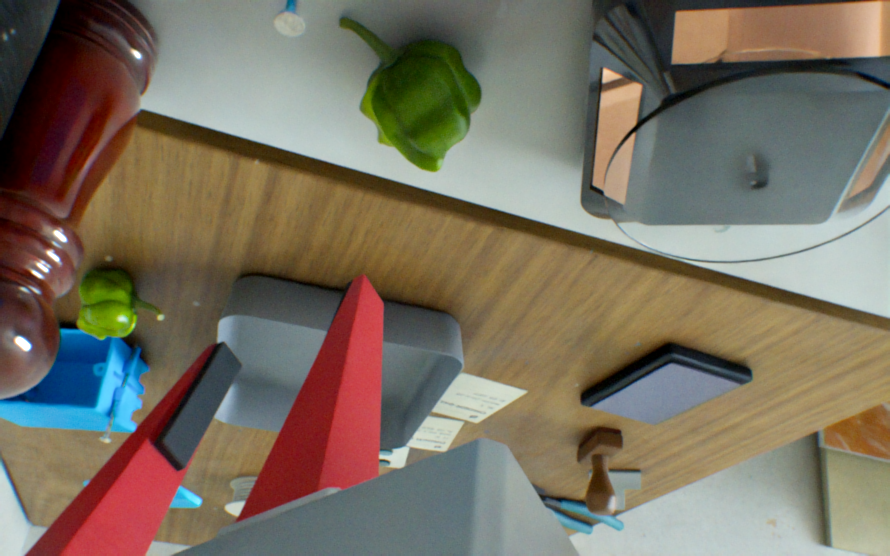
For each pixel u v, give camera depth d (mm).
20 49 204
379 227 453
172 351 620
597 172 324
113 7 295
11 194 252
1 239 245
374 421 120
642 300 502
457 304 523
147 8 304
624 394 598
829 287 437
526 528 56
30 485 992
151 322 579
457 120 284
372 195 428
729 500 1661
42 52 275
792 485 1735
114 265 512
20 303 239
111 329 504
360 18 300
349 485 100
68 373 642
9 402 561
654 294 495
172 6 302
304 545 60
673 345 546
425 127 286
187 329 585
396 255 477
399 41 308
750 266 425
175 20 308
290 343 591
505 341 565
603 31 264
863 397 602
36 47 218
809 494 1740
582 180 333
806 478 1757
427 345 508
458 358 514
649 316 519
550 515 63
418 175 378
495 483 56
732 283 489
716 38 257
